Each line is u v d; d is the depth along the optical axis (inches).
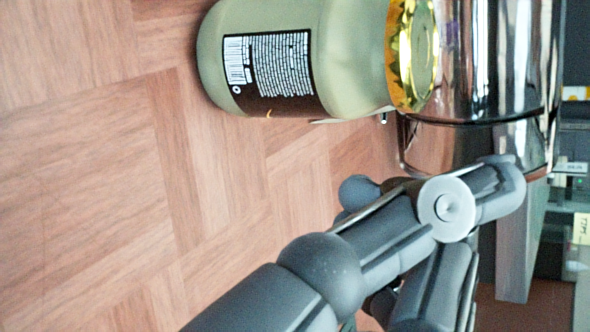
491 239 40.96
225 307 3.78
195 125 12.52
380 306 6.30
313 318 3.73
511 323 180.33
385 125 24.49
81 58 9.58
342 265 3.98
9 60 8.37
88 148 9.83
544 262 203.78
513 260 38.64
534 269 206.29
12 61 8.42
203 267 13.09
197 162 12.66
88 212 9.91
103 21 9.97
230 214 13.98
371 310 6.45
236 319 3.66
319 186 18.67
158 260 11.66
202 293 13.11
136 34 10.72
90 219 9.96
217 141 13.31
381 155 24.24
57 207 9.31
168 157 11.76
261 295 3.78
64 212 9.44
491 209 4.61
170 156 11.81
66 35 9.27
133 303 11.06
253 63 11.34
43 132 8.98
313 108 11.51
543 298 192.84
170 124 11.76
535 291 197.68
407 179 6.04
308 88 11.06
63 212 9.42
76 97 9.53
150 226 11.38
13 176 8.55
